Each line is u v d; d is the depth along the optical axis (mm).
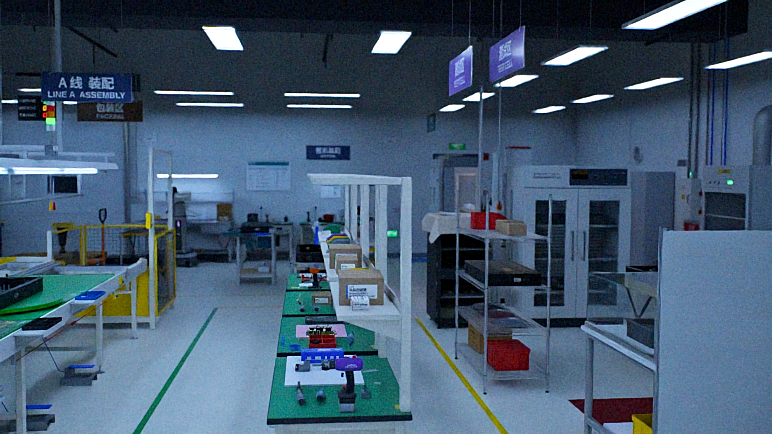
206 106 15255
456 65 6525
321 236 6731
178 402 5867
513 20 9562
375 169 15696
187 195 15315
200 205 15354
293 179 15526
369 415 3064
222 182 15375
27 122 14902
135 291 8049
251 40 15276
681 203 11329
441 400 5960
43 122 14935
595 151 15060
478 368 6360
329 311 5330
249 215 15069
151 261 8516
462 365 7043
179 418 5489
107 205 15041
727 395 3950
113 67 15018
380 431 3142
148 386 6297
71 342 7885
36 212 14903
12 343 4567
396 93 15653
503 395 6103
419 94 15705
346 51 14304
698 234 3882
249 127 15371
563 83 16022
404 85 15661
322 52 15442
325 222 15271
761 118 9034
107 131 15003
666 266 3873
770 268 3935
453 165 15868
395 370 6851
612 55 14230
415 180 15800
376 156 15683
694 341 3913
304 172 15542
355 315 3061
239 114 15334
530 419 5514
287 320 4999
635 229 12143
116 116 10787
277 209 15526
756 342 3950
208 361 7134
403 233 3063
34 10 8938
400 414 3078
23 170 6007
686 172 11483
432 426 5349
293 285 6532
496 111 15901
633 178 12218
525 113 15970
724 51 9560
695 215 11074
